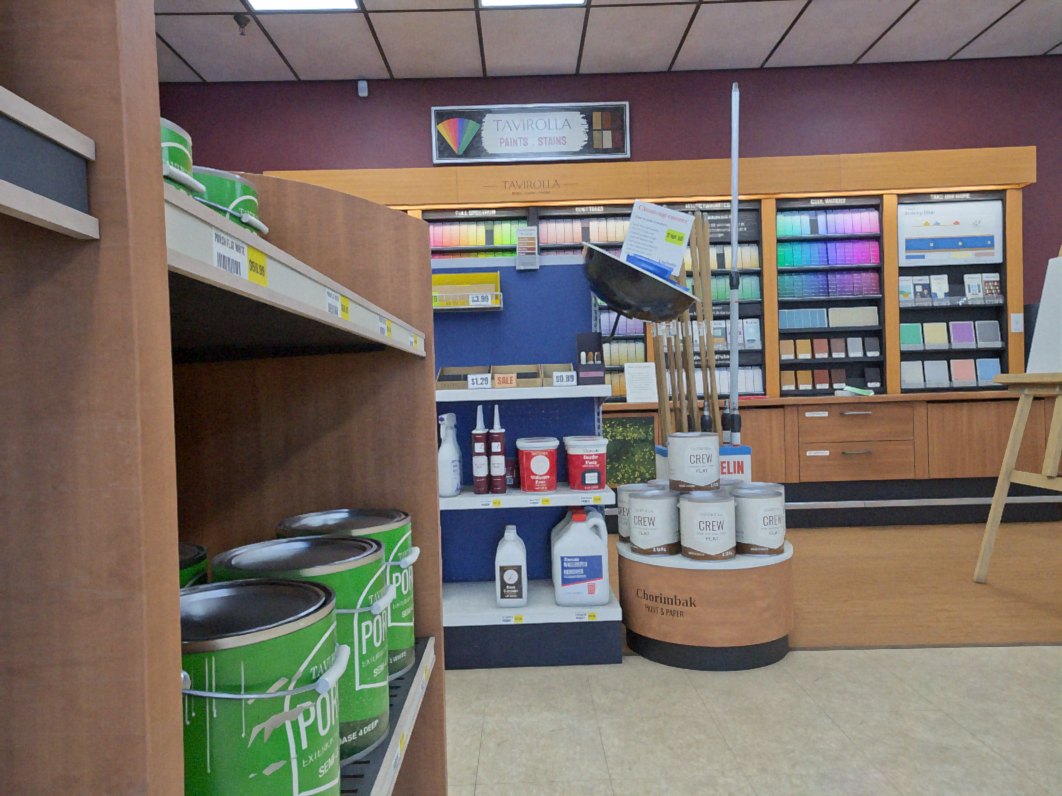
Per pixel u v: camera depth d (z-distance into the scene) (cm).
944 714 197.9
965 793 160.8
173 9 401.9
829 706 203.7
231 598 62.5
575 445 245.8
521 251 272.2
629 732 191.3
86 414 24.9
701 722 195.8
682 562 229.7
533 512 276.7
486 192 461.3
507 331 281.9
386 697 76.5
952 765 172.2
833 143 498.3
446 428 248.3
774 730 190.5
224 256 35.5
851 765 172.7
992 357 489.7
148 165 26.2
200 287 48.8
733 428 290.6
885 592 310.8
